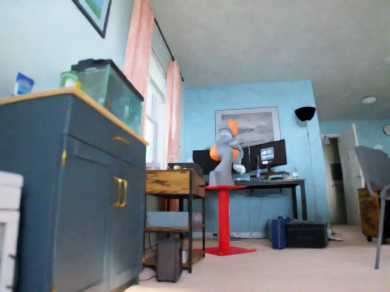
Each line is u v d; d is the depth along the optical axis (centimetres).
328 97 440.7
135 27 182.2
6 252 54.5
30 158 71.7
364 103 440.1
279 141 320.3
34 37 100.5
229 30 280.2
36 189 68.3
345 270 131.8
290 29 272.4
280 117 376.7
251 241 302.3
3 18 83.8
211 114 401.3
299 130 365.4
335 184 647.7
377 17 238.7
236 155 295.6
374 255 165.0
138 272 114.8
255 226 343.1
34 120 75.3
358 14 237.9
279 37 287.9
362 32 264.6
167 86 295.4
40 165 70.1
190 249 148.9
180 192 160.0
